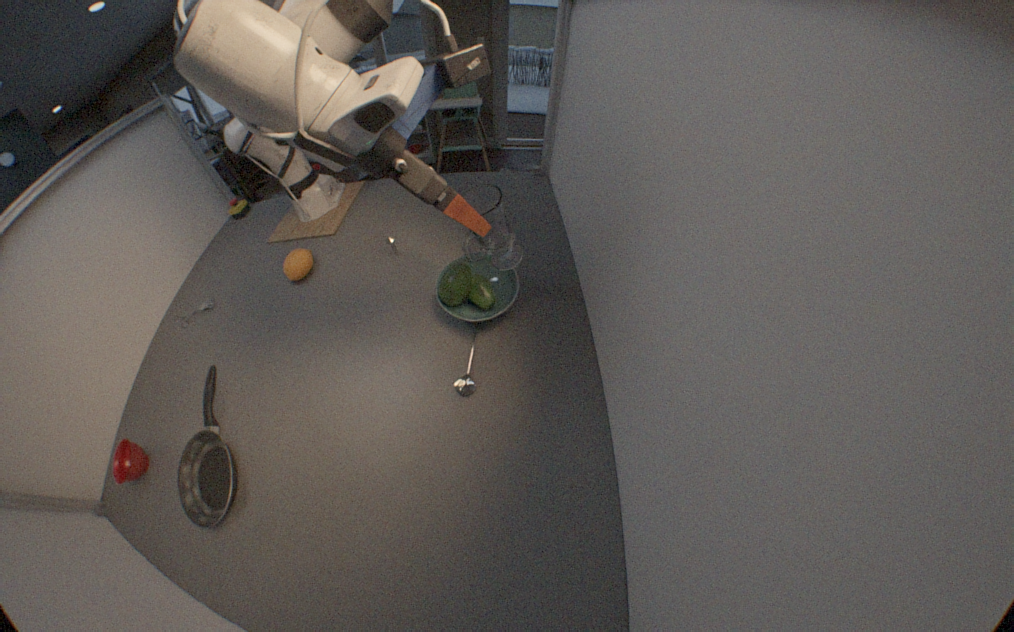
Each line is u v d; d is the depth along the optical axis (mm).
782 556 67
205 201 617
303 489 300
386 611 201
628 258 340
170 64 929
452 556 269
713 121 154
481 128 2374
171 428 292
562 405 413
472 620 206
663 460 233
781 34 67
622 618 197
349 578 225
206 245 647
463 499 323
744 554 96
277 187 1633
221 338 446
